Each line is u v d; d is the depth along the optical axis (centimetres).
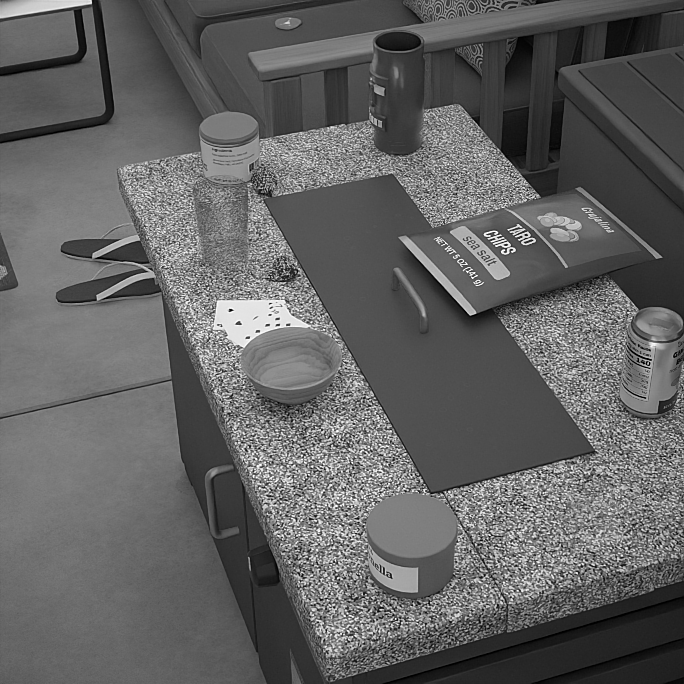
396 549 140.7
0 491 245.1
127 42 384.6
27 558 232.3
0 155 337.4
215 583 227.1
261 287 187.9
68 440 255.4
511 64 282.2
